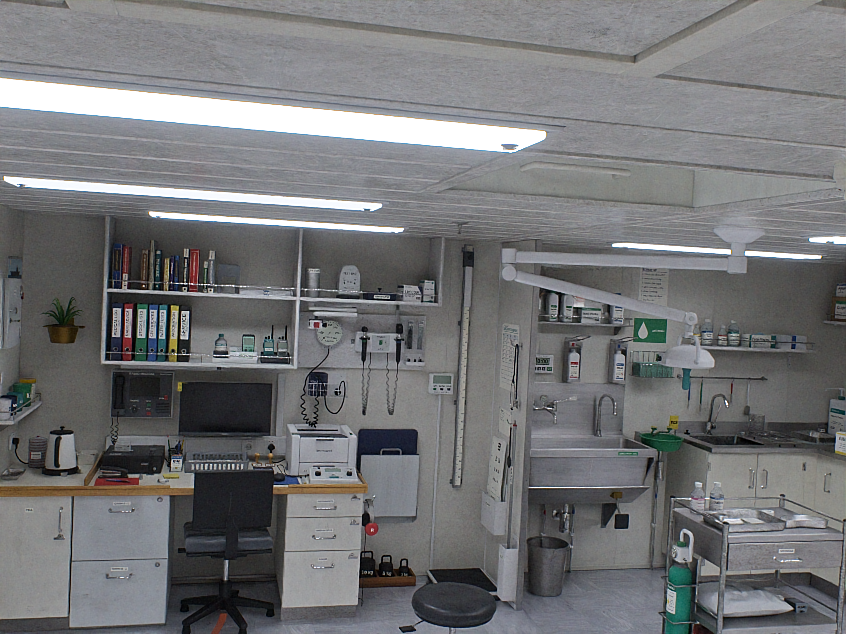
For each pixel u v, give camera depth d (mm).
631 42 951
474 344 5304
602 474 5066
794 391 5863
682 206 2813
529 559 5088
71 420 4769
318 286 4830
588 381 5497
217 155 2015
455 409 5295
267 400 4845
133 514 4227
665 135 1482
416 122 1407
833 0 812
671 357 3706
